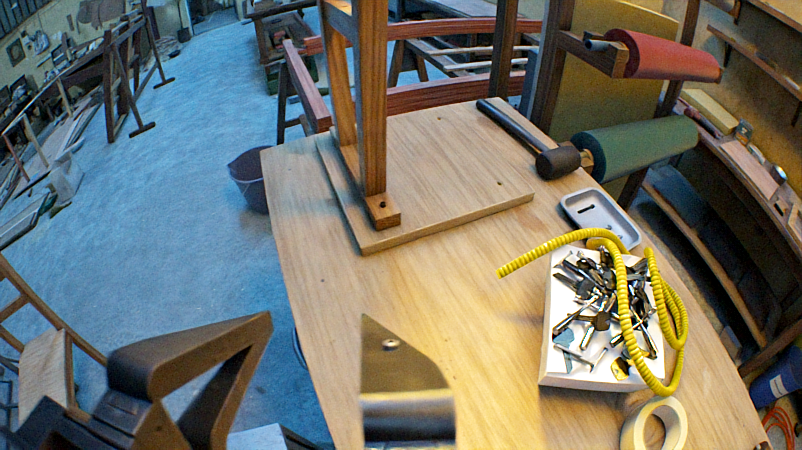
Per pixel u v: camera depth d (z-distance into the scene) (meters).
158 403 0.066
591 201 0.643
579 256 0.446
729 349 1.114
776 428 0.682
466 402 0.409
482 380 0.428
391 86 2.137
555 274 0.439
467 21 1.962
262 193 1.679
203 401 0.099
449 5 2.832
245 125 2.471
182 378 0.079
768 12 0.560
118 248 1.676
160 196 1.971
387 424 0.063
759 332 0.929
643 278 0.409
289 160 0.744
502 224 0.608
